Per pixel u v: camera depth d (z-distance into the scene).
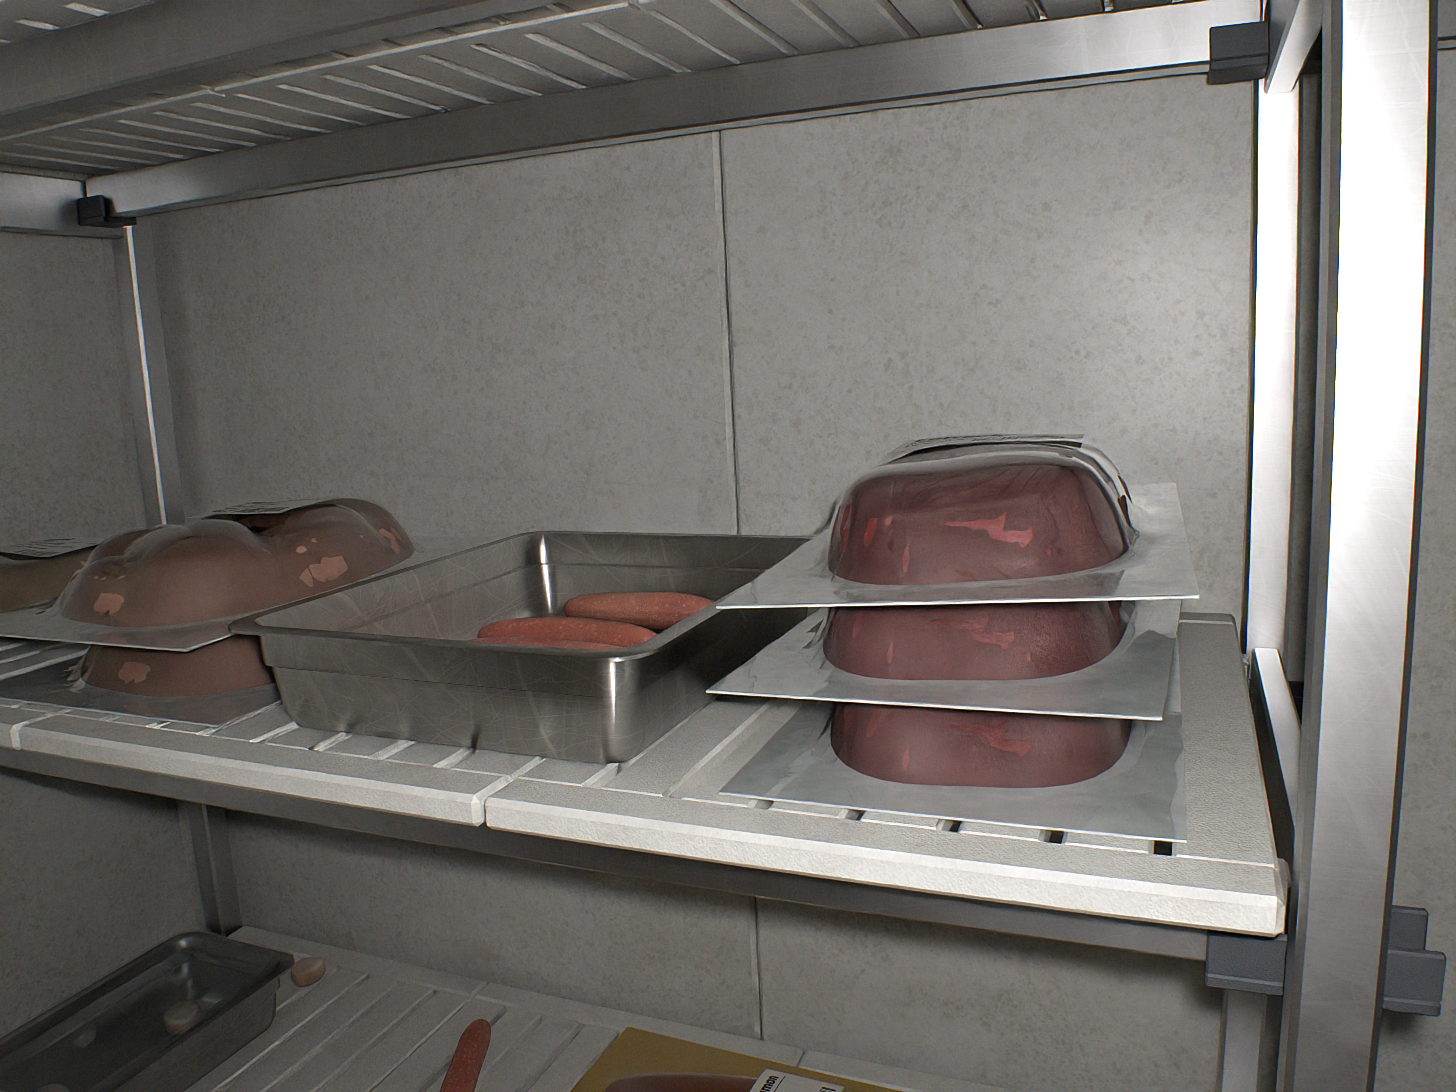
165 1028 1.028
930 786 0.491
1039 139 0.781
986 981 0.910
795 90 0.755
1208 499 0.779
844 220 0.846
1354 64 0.322
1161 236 0.761
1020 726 0.491
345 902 1.184
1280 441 0.715
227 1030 0.966
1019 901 0.412
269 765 0.559
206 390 1.133
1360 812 0.358
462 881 1.113
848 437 0.875
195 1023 1.020
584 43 0.710
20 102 0.612
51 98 0.602
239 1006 0.975
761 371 0.894
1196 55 0.656
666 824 0.470
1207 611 0.793
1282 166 0.686
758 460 0.908
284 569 0.723
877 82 0.733
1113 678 0.477
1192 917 0.388
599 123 0.816
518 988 1.110
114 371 1.184
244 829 1.227
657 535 0.829
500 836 0.565
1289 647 0.775
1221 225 0.745
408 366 1.027
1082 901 0.403
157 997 1.042
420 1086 0.939
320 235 1.041
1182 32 0.656
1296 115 0.678
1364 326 0.334
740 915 0.991
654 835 0.471
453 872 1.115
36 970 1.103
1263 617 0.738
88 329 1.152
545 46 0.712
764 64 0.760
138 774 0.670
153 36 0.565
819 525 0.897
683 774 0.526
